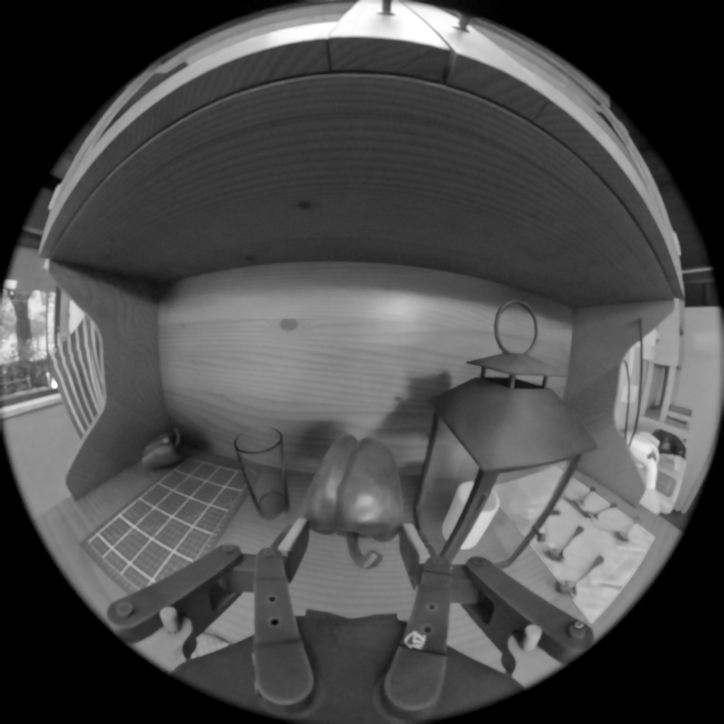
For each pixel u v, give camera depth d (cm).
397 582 12.9
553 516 15.9
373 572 14.4
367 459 11.4
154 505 14.6
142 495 14.9
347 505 8.5
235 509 20.7
